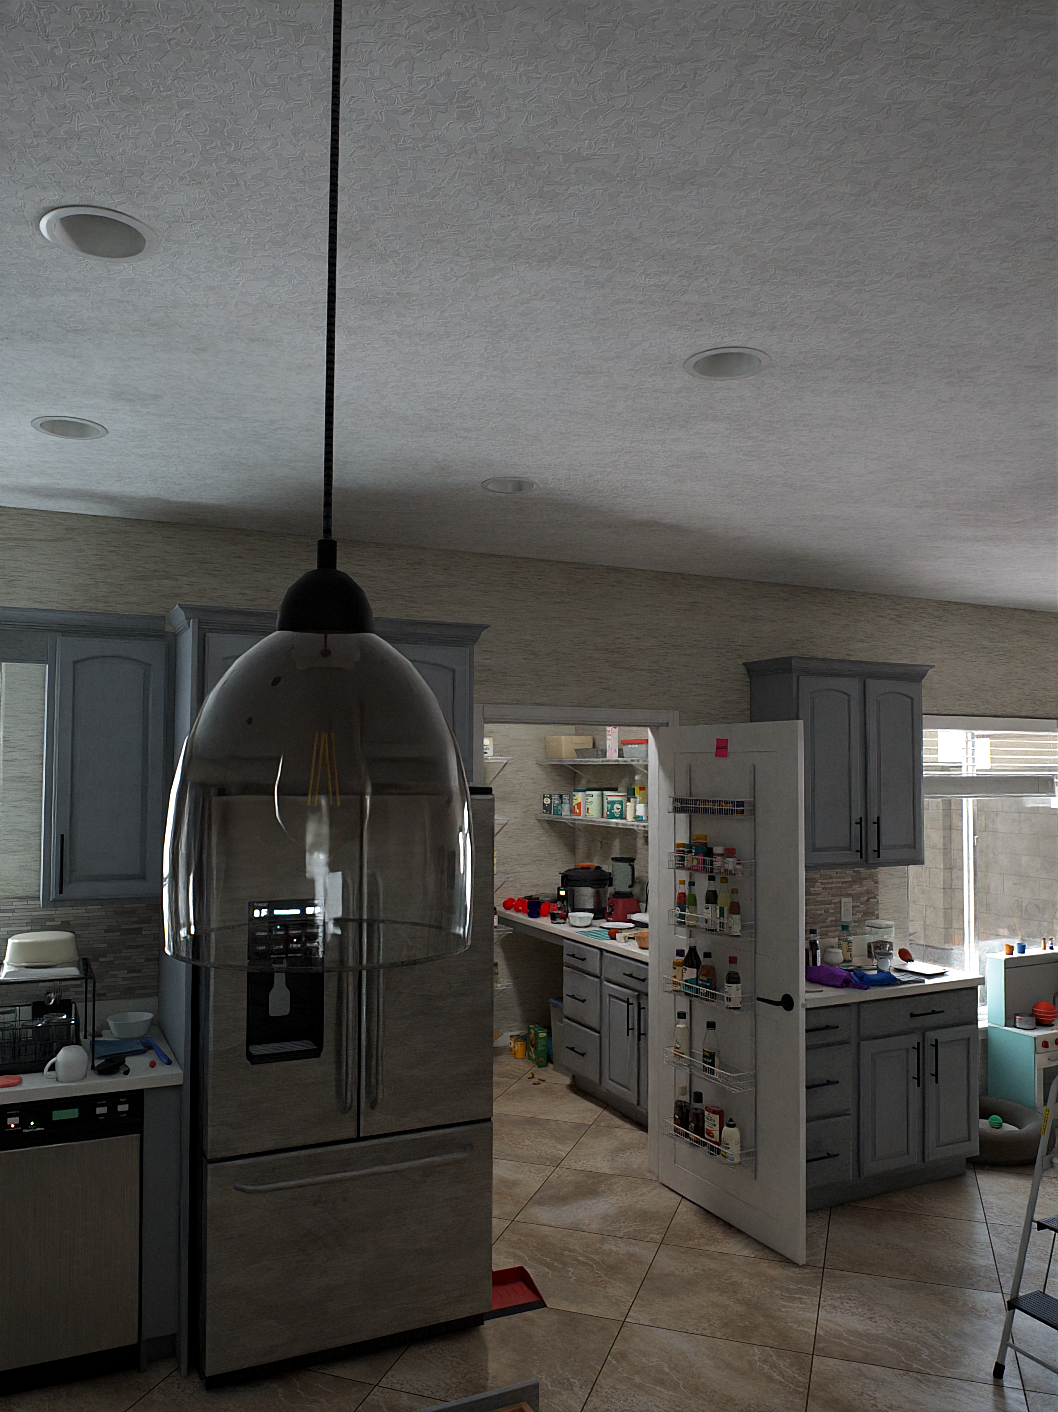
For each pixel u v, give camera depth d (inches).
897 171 60.69
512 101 54.58
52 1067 123.28
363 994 125.87
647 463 120.67
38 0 46.97
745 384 95.41
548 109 55.25
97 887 132.43
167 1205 123.75
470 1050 131.47
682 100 54.38
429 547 167.84
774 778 158.13
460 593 170.08
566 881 252.47
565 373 93.07
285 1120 121.06
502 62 51.48
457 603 169.77
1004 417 103.53
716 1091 167.99
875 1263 150.88
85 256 71.17
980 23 48.19
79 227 70.13
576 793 261.21
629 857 248.17
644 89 53.51
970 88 52.98
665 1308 138.37
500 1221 165.30
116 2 47.18
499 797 273.75
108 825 133.38
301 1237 121.20
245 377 94.22
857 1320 135.03
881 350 87.21
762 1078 158.39
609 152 59.17
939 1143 177.24
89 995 142.95
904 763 193.43
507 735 275.57
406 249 70.62
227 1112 118.27
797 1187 150.68
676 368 91.70
